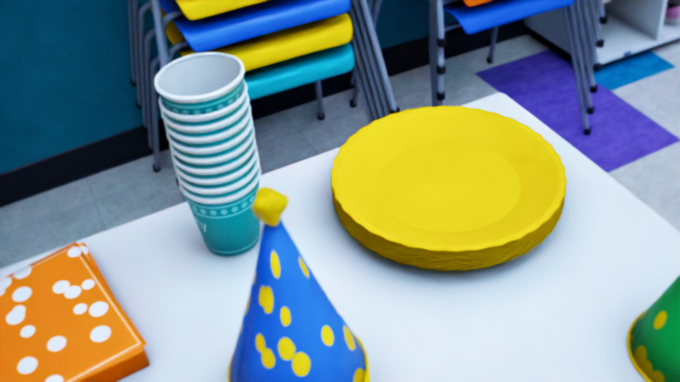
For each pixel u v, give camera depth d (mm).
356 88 2216
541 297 662
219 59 656
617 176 1947
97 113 2008
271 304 489
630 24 2466
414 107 2254
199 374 620
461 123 817
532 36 2554
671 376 565
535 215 690
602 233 719
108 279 713
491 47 2372
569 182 782
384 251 688
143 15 1702
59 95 1925
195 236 754
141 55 1794
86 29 1861
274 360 505
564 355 610
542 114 2188
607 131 2105
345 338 533
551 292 665
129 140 2098
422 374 607
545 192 717
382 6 2244
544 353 613
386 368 614
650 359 579
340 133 2173
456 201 733
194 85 668
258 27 1487
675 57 2411
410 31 2345
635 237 711
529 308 653
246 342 517
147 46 1754
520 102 2243
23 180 2005
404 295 675
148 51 1767
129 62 1970
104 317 645
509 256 674
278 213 454
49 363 607
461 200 734
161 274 715
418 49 2395
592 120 2151
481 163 777
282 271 479
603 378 588
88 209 1981
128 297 693
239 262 721
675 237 707
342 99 2313
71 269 694
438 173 768
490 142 797
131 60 1844
